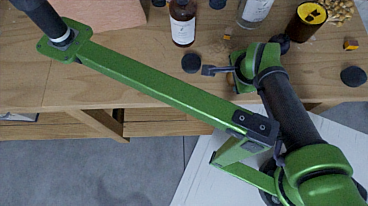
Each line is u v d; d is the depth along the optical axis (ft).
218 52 2.180
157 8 2.421
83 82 2.115
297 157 0.721
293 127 0.818
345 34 2.202
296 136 0.792
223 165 1.702
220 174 2.155
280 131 0.873
